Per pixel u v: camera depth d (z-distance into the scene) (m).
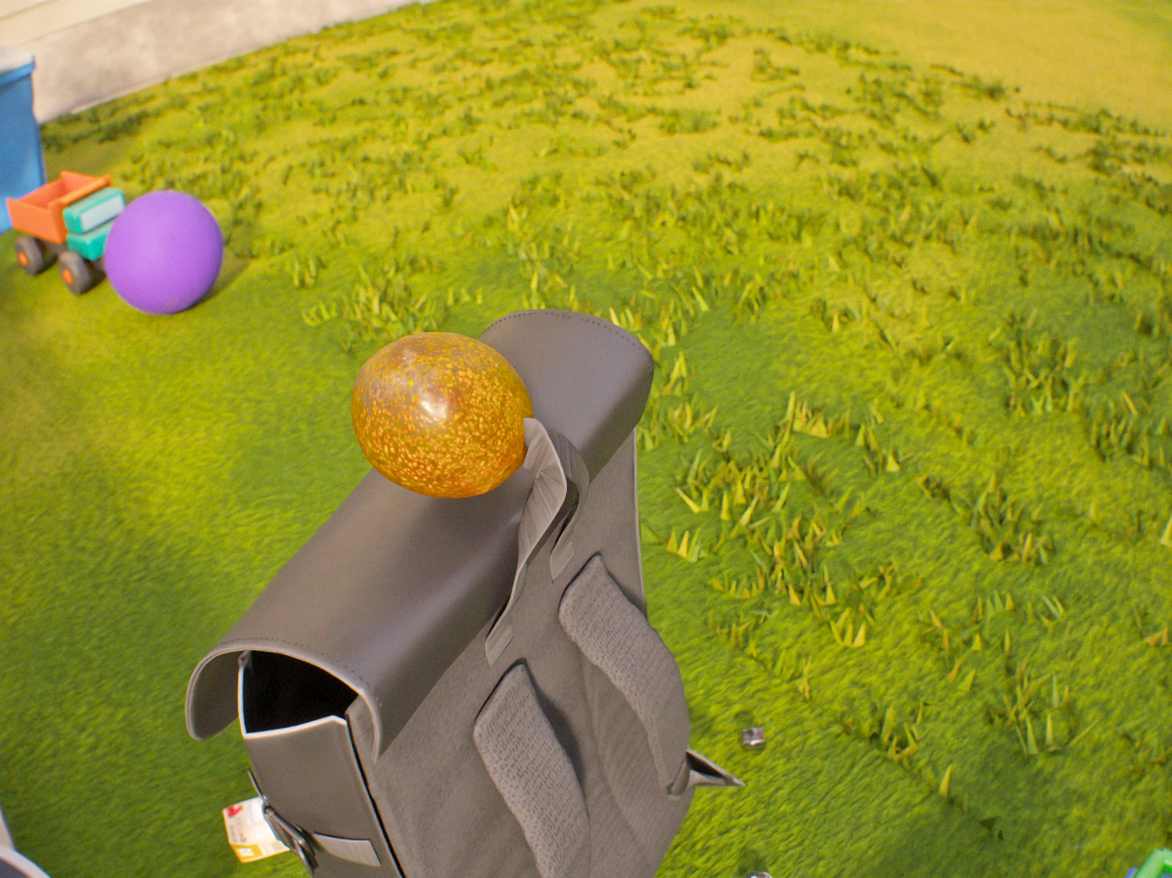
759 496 1.148
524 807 0.507
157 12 3.100
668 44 2.855
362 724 0.405
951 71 2.555
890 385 1.316
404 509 0.473
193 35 3.232
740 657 0.969
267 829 0.792
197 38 3.248
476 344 0.431
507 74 2.645
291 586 0.452
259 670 0.459
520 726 0.515
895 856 0.772
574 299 1.546
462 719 0.489
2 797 0.857
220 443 1.328
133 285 1.537
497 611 0.495
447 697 0.468
